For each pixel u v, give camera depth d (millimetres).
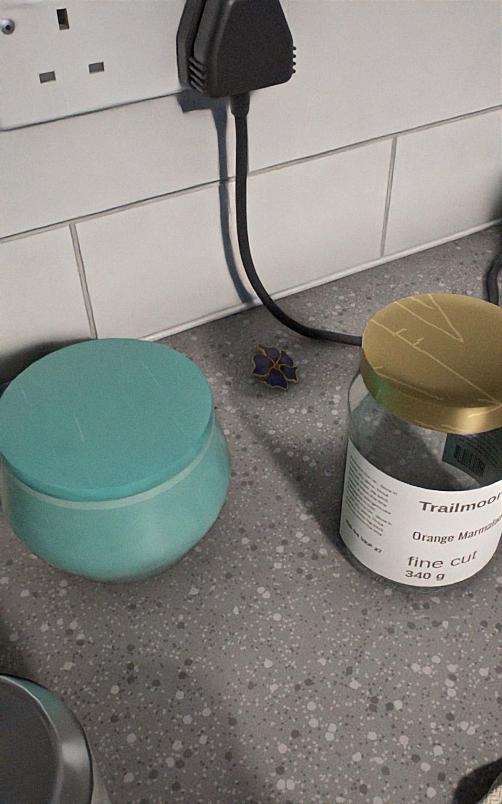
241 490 392
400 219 522
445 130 493
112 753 300
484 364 288
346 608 345
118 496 296
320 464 405
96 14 338
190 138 408
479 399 275
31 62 337
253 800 288
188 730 306
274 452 411
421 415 278
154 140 398
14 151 366
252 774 295
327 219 489
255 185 446
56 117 357
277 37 354
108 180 399
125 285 444
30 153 370
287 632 337
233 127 416
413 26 434
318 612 344
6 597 348
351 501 333
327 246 504
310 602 347
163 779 293
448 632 337
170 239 440
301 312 496
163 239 438
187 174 420
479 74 479
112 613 343
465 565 334
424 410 276
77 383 332
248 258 443
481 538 324
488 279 515
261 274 490
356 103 446
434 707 313
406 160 492
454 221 550
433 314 309
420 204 522
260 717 310
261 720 309
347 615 343
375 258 533
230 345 472
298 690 318
